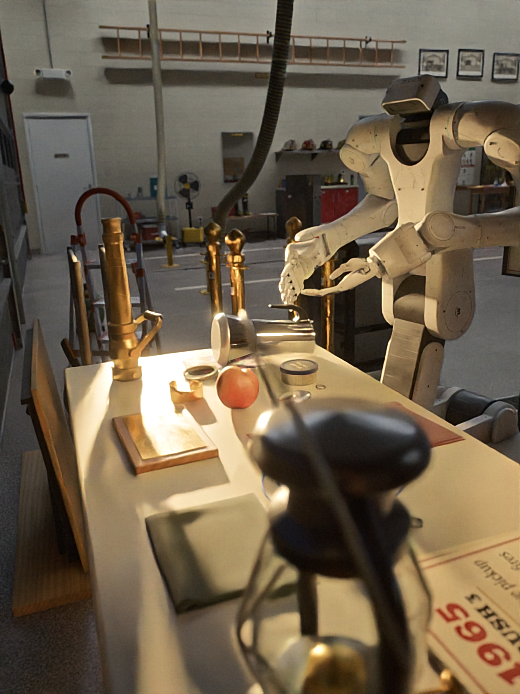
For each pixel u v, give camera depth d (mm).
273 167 10337
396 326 1553
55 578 1675
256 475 819
